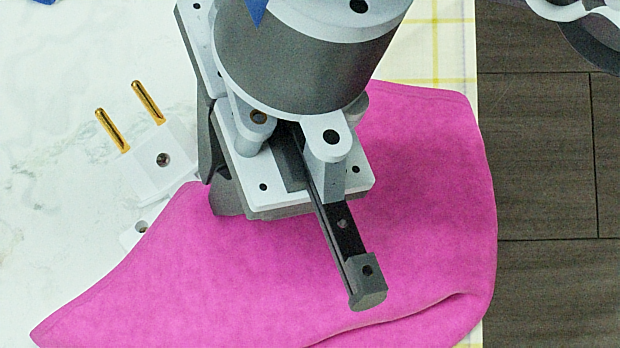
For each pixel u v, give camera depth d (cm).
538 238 136.3
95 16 65.3
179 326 54.2
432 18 64.2
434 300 55.3
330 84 45.3
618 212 137.1
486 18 149.8
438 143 59.9
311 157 47.0
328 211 46.6
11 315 57.6
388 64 63.1
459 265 55.6
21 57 64.3
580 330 130.9
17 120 62.6
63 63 64.0
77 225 59.7
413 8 64.6
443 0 64.7
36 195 60.6
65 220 59.9
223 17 46.1
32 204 60.3
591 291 132.9
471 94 62.1
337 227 46.3
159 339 54.3
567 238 136.1
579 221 136.9
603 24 39.6
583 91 144.5
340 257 45.8
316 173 46.8
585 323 131.2
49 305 57.8
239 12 44.7
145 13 65.2
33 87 63.5
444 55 63.2
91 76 63.6
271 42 44.1
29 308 57.8
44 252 59.1
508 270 134.7
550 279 133.9
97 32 64.8
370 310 54.6
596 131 141.9
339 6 43.2
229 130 48.5
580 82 145.0
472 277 55.4
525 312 132.3
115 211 60.0
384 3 43.8
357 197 49.5
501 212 138.0
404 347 55.0
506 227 137.1
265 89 45.7
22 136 62.2
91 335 55.1
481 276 55.6
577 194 138.4
